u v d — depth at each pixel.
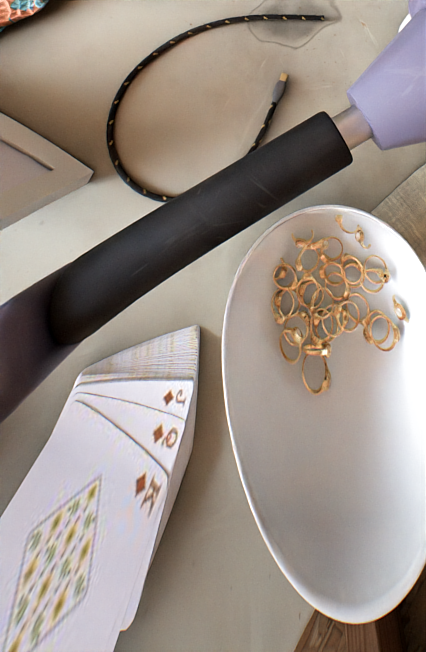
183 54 0.402
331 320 0.324
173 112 0.388
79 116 0.389
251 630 0.323
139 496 0.317
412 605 0.647
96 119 0.388
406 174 0.372
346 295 0.325
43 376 0.225
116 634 0.312
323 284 0.335
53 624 0.313
